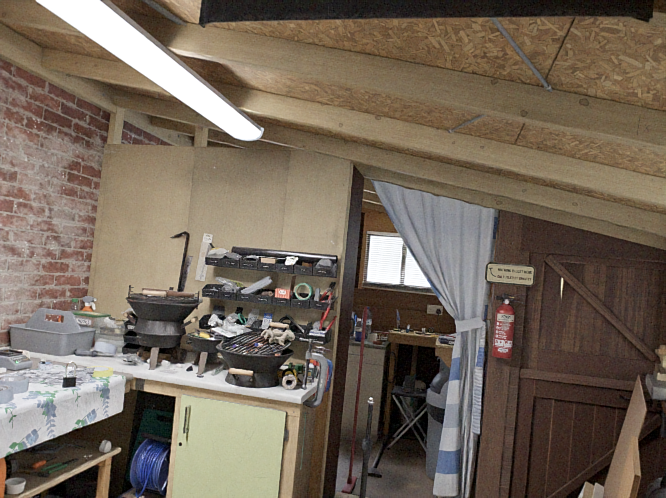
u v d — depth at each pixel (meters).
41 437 1.810
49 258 2.824
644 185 1.926
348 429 4.562
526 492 2.949
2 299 2.536
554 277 2.988
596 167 1.968
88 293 3.145
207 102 2.092
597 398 2.873
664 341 2.837
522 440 2.947
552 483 2.921
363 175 3.225
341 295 2.889
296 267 2.692
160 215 3.066
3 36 2.351
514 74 1.414
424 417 4.584
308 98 2.216
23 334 2.517
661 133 1.362
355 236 3.153
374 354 4.551
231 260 2.774
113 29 1.483
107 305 3.110
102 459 2.207
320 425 2.734
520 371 2.954
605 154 1.851
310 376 2.529
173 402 2.914
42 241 2.763
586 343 2.928
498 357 2.870
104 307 3.114
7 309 2.569
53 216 2.826
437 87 1.504
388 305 4.990
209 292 2.794
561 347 2.956
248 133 2.528
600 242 2.890
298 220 2.872
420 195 3.216
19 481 1.839
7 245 2.539
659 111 1.366
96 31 1.486
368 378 4.550
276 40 1.627
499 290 2.993
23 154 2.588
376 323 5.005
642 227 2.462
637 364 2.837
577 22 1.075
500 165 2.049
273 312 2.872
